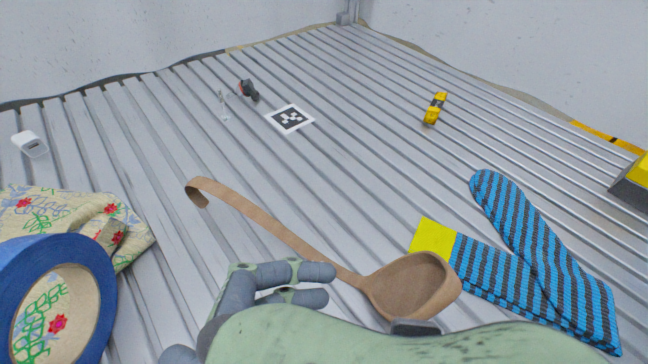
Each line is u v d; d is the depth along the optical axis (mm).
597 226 370
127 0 492
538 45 529
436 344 65
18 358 238
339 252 332
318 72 609
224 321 98
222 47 662
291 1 698
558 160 457
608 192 411
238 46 2448
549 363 51
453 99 560
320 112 526
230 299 115
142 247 314
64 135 444
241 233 342
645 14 413
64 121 466
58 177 393
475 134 488
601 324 272
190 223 348
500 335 59
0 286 170
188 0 567
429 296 245
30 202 356
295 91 563
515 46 548
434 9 643
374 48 700
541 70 549
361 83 591
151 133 474
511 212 369
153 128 466
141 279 300
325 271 183
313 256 312
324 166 422
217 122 500
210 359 87
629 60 443
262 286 163
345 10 785
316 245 335
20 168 395
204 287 297
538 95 573
